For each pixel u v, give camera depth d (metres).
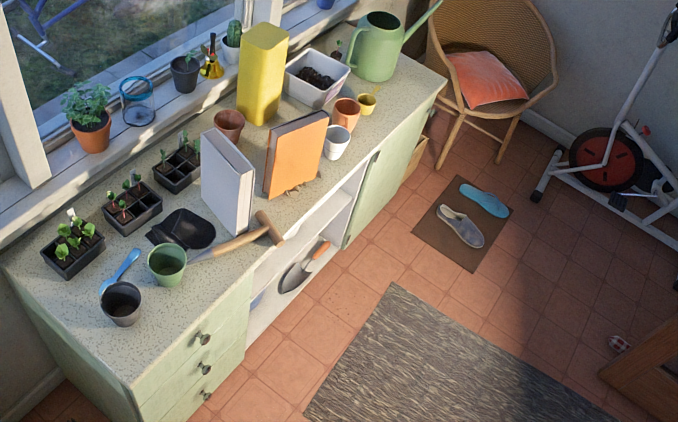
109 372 1.143
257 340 2.032
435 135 2.929
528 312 2.326
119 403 1.348
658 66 2.516
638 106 2.696
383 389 1.993
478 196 2.673
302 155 1.419
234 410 1.854
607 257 2.613
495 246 2.523
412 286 2.305
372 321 2.163
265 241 1.391
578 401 2.092
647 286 2.544
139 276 1.265
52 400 1.749
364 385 1.990
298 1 1.871
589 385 2.152
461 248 2.470
